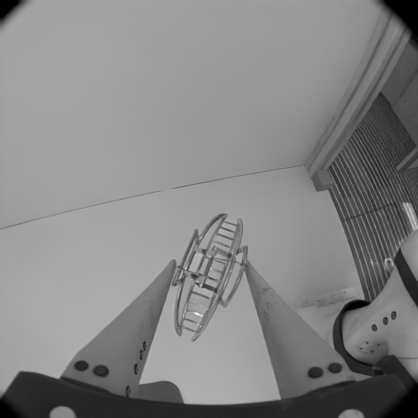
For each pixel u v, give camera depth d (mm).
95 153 386
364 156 1664
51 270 479
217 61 278
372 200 1507
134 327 79
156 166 468
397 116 1923
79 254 496
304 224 527
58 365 392
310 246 506
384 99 2027
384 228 1421
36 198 449
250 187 562
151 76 279
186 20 213
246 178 571
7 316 424
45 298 452
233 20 222
